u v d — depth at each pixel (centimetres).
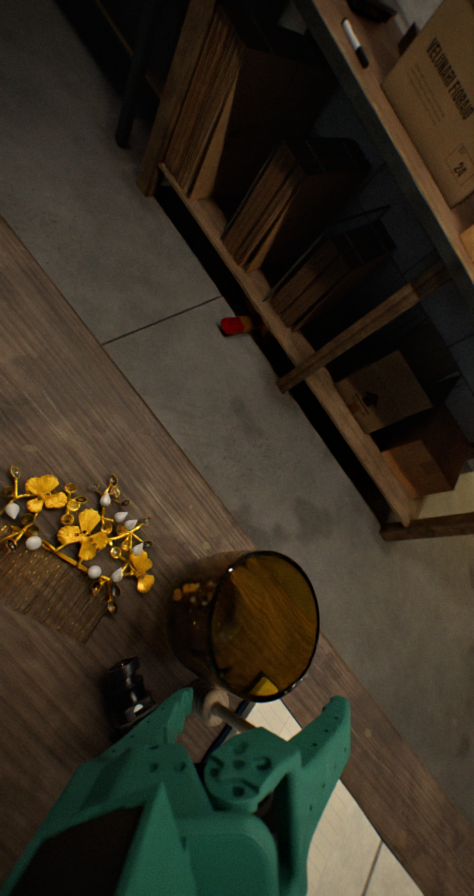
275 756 10.2
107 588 22.0
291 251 168.6
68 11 158.1
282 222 133.9
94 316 125.4
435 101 92.4
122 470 25.0
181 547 25.9
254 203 131.1
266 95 125.4
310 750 12.2
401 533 171.7
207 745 23.2
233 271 148.7
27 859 7.0
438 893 30.4
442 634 188.5
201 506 27.7
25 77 136.1
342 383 162.0
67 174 134.9
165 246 152.8
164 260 150.4
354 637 153.2
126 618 22.6
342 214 177.0
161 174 148.0
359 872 25.8
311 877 23.3
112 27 146.2
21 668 19.0
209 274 163.2
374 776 30.0
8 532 20.3
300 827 10.4
